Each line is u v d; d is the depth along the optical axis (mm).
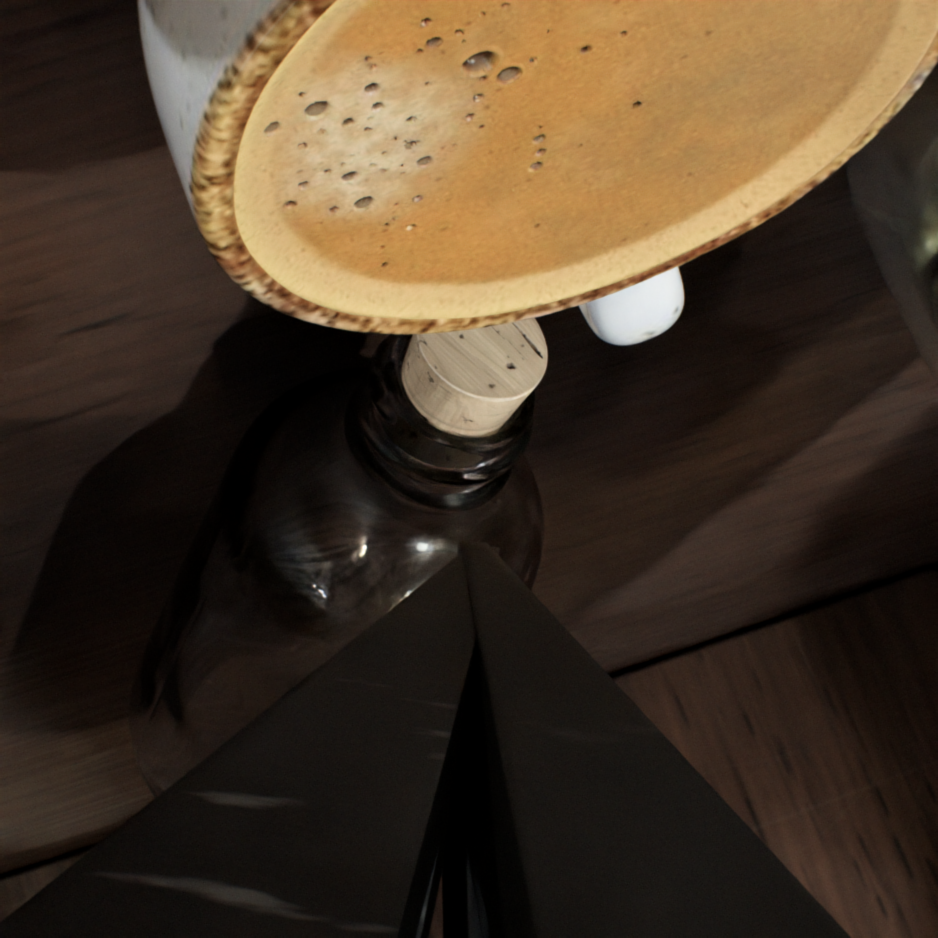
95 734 394
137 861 108
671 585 424
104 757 404
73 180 266
